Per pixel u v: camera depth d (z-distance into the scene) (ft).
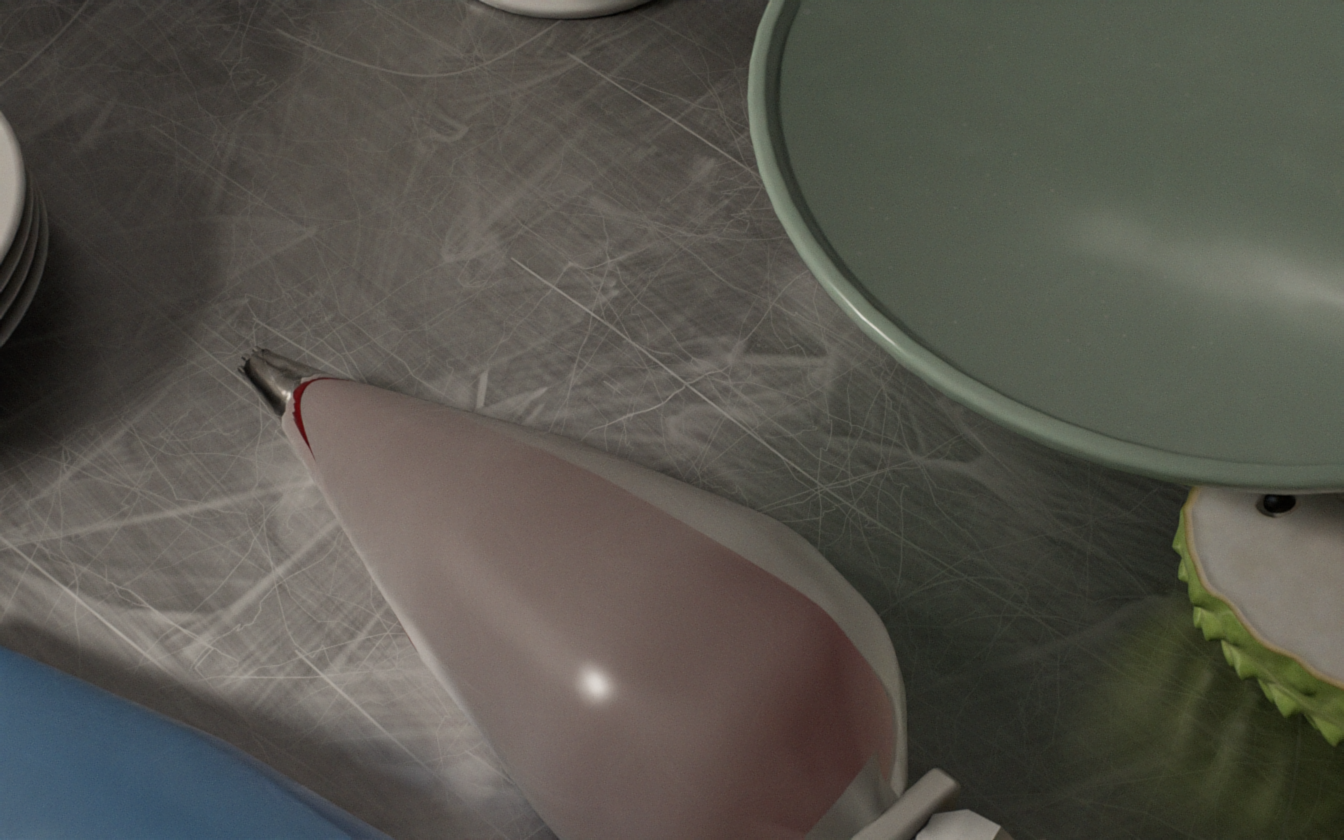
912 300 1.580
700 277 2.029
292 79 2.225
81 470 1.872
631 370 1.949
